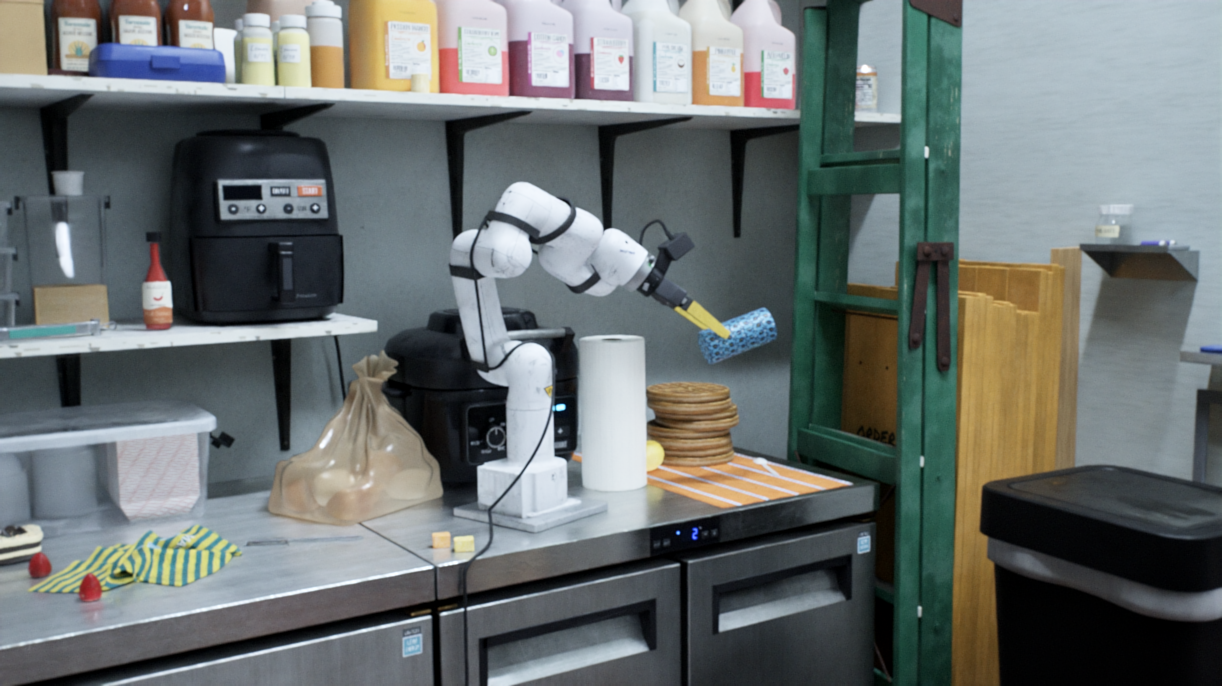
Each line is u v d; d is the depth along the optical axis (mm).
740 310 3182
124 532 2018
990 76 2705
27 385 2258
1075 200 2546
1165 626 1688
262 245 2131
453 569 1829
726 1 2759
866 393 2635
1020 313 2419
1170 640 1687
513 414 2068
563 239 2079
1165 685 1701
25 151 2222
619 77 2527
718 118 2693
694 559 2096
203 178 2103
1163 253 2387
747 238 3174
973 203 2769
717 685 2142
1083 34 2503
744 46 2746
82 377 2309
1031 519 1854
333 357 2580
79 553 1897
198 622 1624
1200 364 2341
